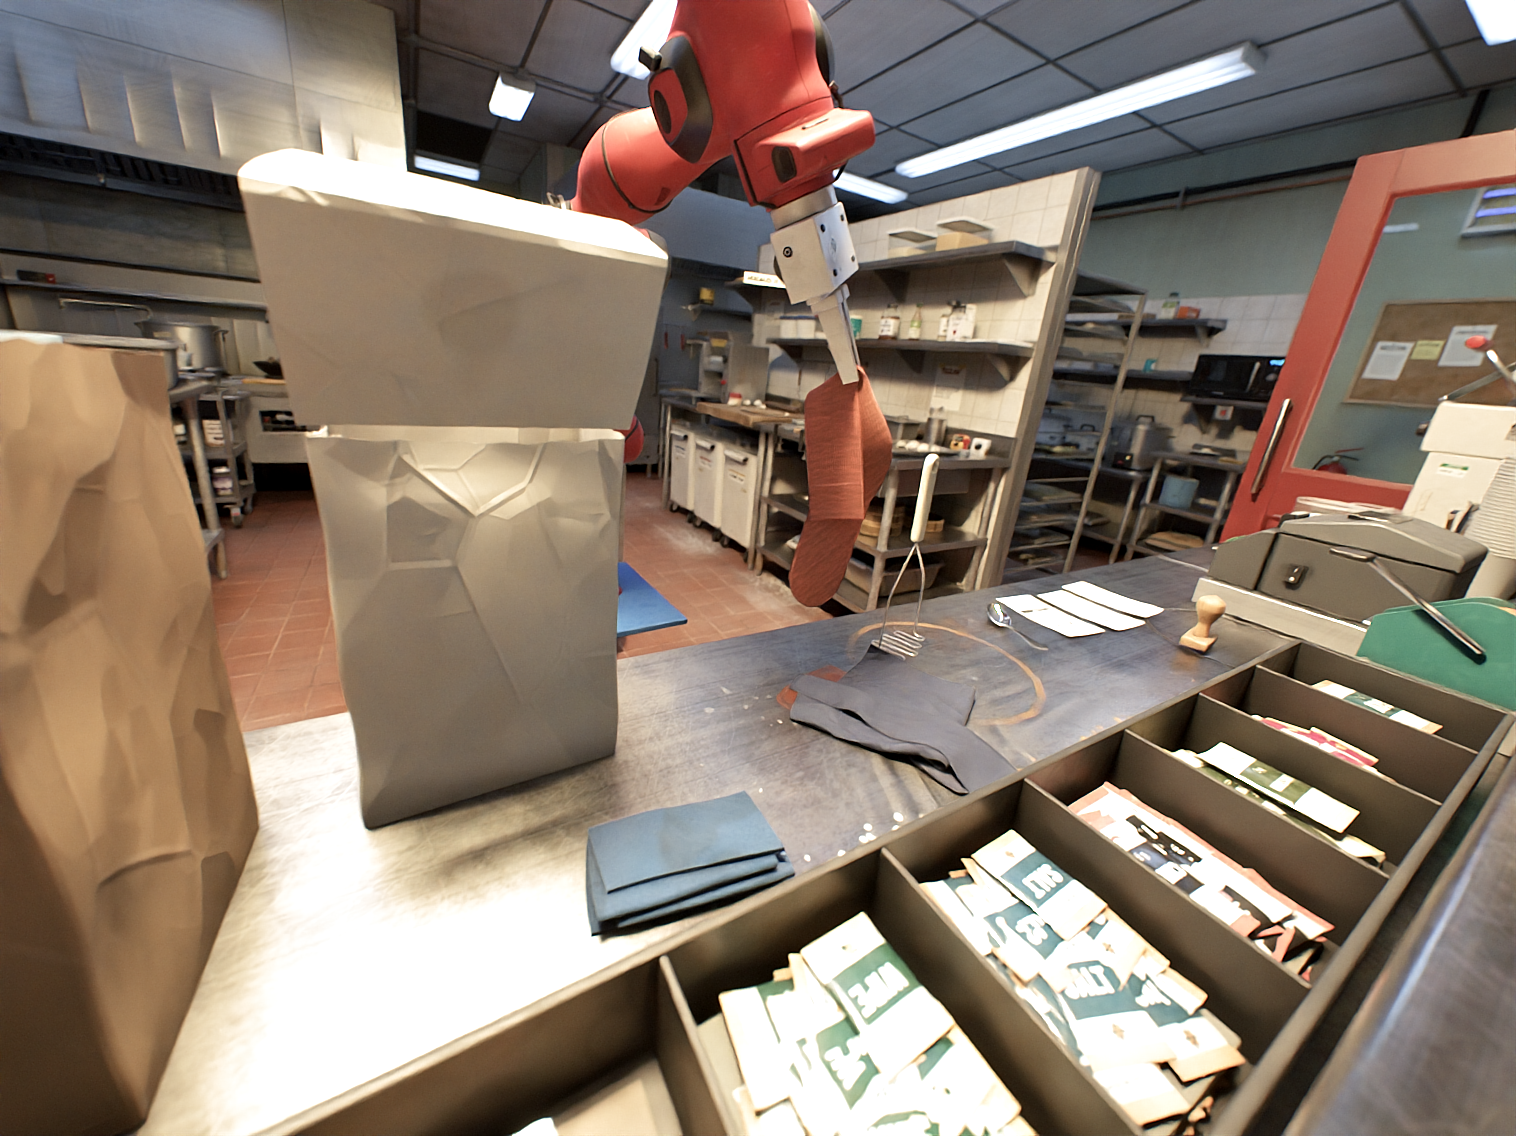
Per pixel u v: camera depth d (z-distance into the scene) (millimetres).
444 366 298
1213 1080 260
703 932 259
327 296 252
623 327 324
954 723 519
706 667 610
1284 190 3676
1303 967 331
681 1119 236
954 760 473
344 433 391
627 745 479
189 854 287
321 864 348
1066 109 3492
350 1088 194
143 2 2726
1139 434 4107
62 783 197
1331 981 263
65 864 194
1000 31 2840
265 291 240
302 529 3393
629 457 1075
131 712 253
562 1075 240
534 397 334
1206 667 721
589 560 399
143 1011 238
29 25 2581
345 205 234
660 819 378
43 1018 202
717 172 5402
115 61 2735
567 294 298
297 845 359
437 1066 204
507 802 408
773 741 501
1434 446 1411
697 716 526
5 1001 195
